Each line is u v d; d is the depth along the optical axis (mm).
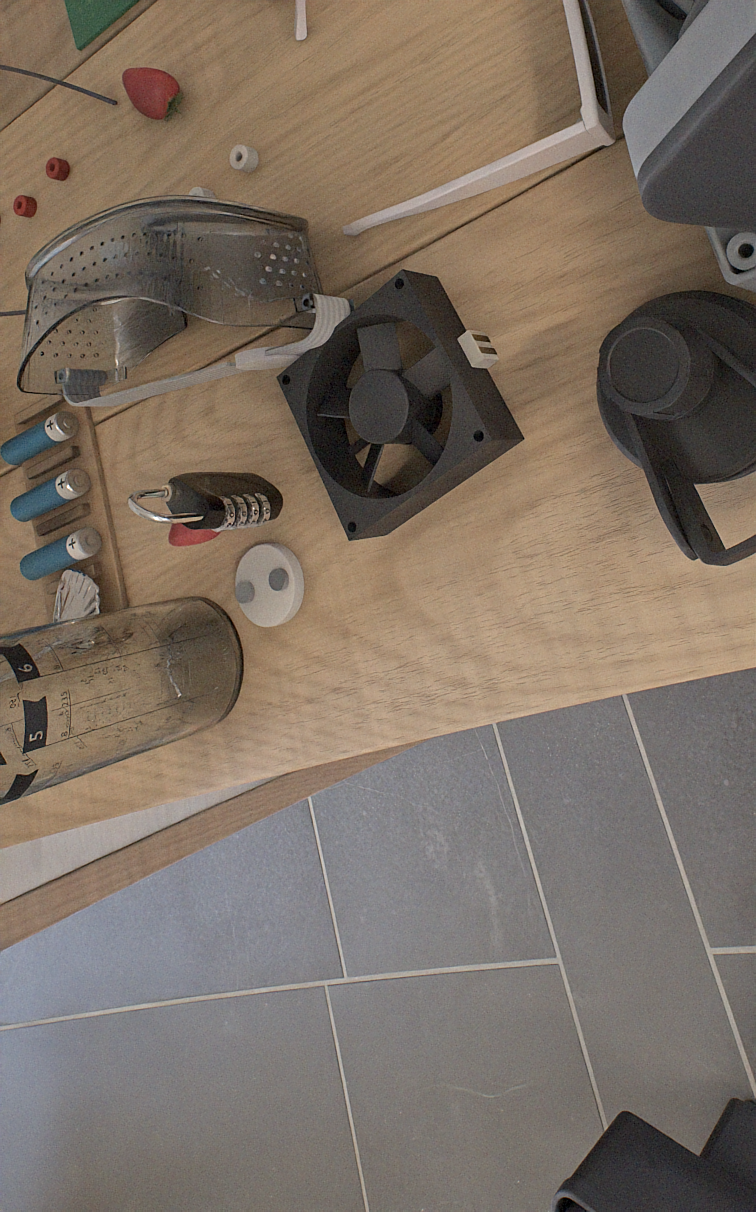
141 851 667
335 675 436
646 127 69
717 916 1175
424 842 1402
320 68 461
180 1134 1619
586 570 372
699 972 1185
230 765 467
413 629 414
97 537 521
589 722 1273
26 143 585
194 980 1627
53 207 569
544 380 386
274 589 446
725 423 324
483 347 393
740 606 340
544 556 382
